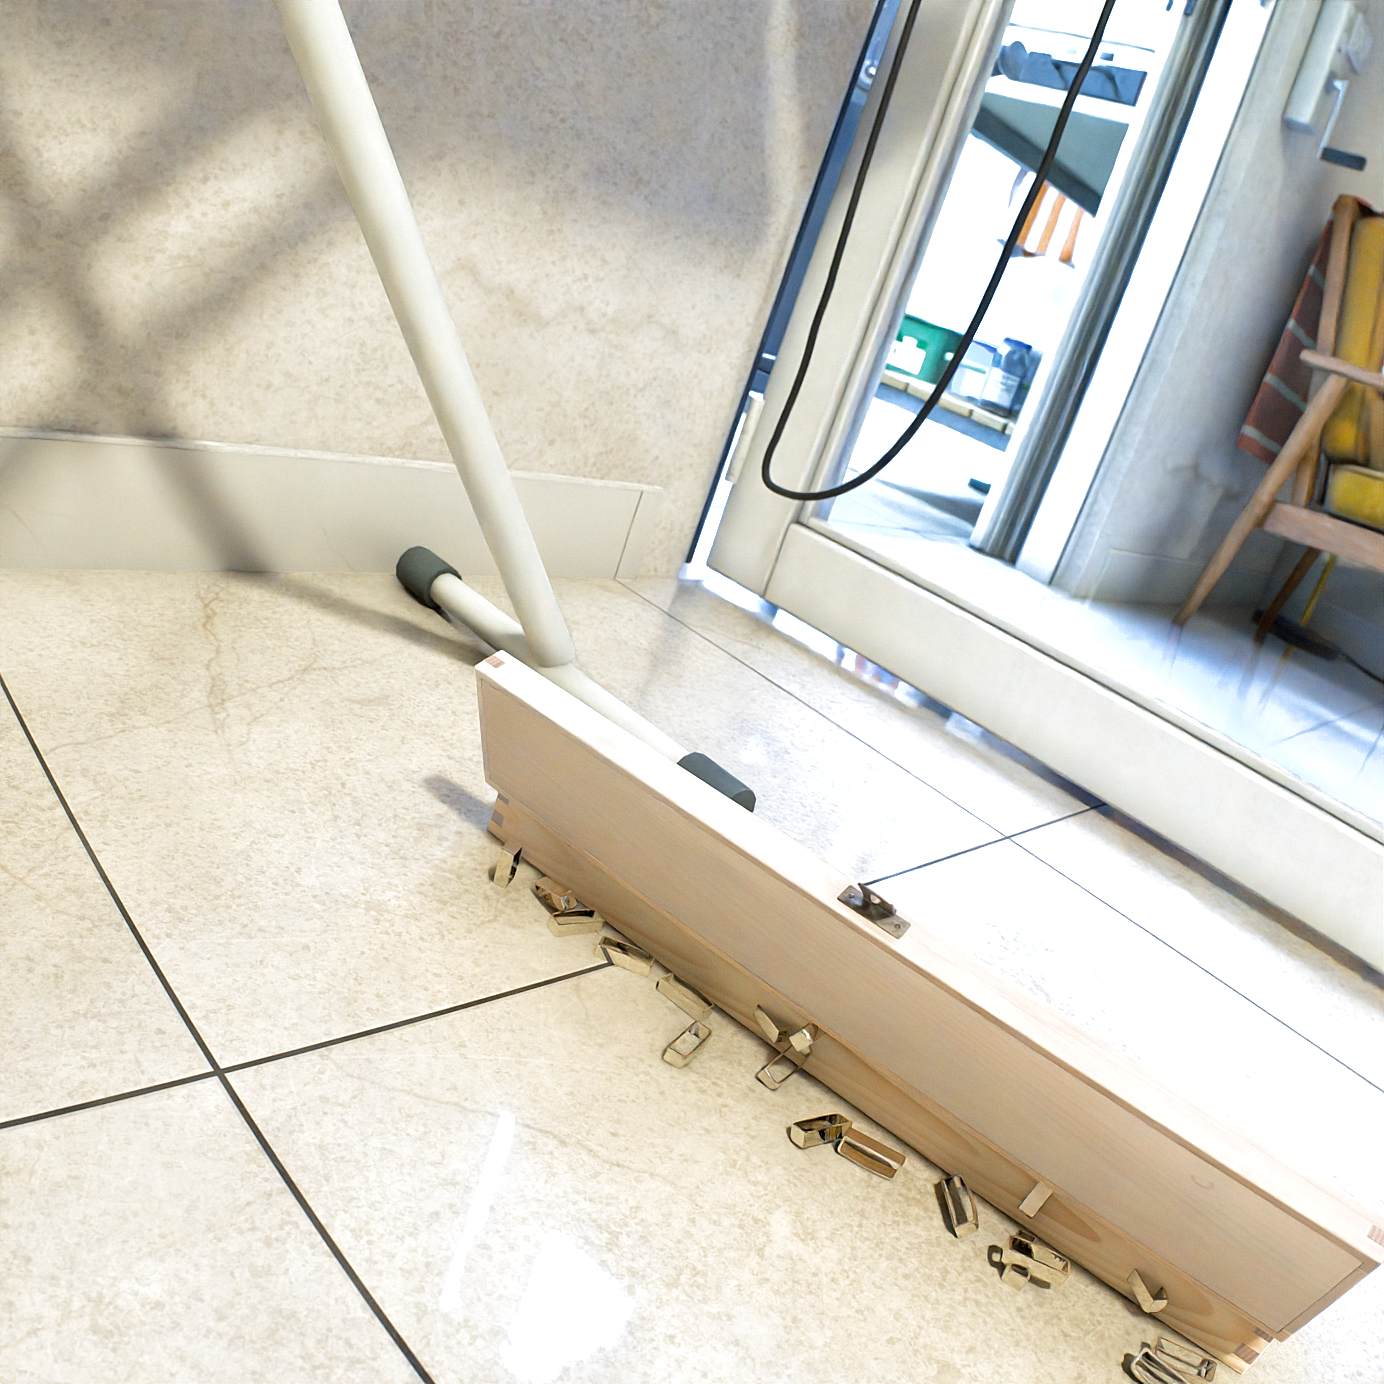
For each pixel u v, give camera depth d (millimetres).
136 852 476
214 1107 366
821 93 970
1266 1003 698
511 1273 346
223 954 438
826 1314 368
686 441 1079
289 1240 328
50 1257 289
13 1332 263
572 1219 375
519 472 952
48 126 576
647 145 876
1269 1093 593
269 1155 356
